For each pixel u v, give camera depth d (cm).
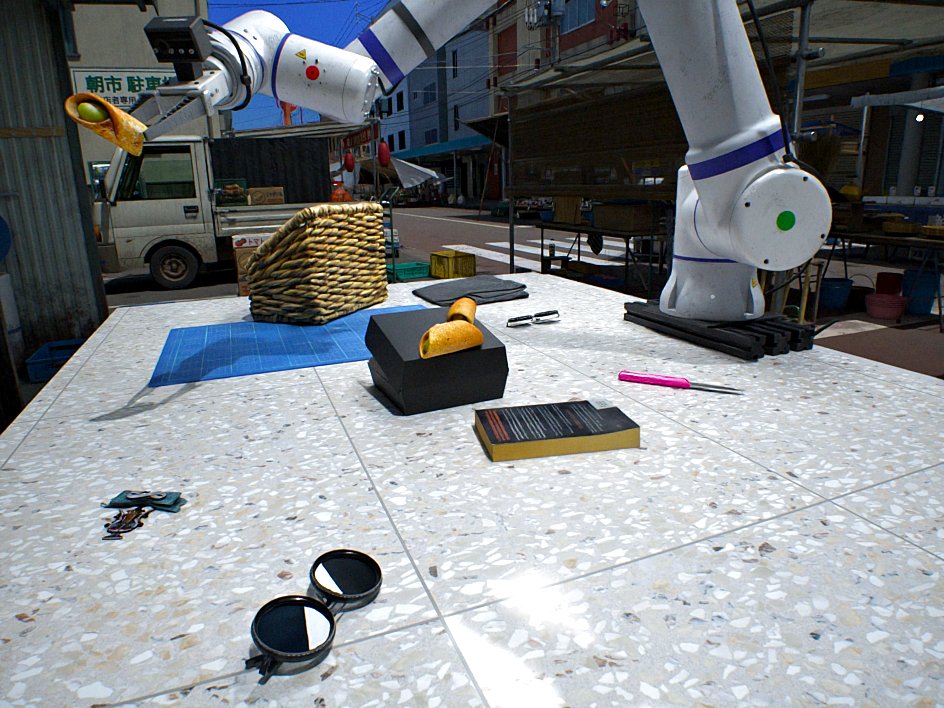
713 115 89.3
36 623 42.7
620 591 45.5
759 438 71.8
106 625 42.6
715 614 42.7
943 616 41.2
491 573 48.2
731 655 38.8
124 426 80.0
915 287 487.3
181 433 77.4
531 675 37.8
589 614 43.2
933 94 713.6
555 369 100.6
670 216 454.9
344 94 88.8
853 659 37.9
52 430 79.0
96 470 67.2
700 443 70.9
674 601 44.2
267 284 136.1
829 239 1030.4
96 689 36.9
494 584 46.8
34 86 373.5
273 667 37.8
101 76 1294.8
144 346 122.0
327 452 71.0
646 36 399.9
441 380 82.0
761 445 69.9
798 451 68.0
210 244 708.4
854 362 100.3
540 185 581.6
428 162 4009.4
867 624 40.9
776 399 84.3
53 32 369.4
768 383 91.1
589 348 112.7
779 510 56.0
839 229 500.8
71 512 58.3
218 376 100.2
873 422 75.4
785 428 74.4
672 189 409.9
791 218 89.9
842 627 40.8
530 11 1966.1
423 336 80.7
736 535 52.2
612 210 500.6
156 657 39.6
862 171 1374.9
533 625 42.2
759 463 65.4
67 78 378.5
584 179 509.4
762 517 54.9
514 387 92.2
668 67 91.0
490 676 37.8
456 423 78.9
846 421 76.0
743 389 88.7
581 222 577.9
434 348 78.2
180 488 62.9
